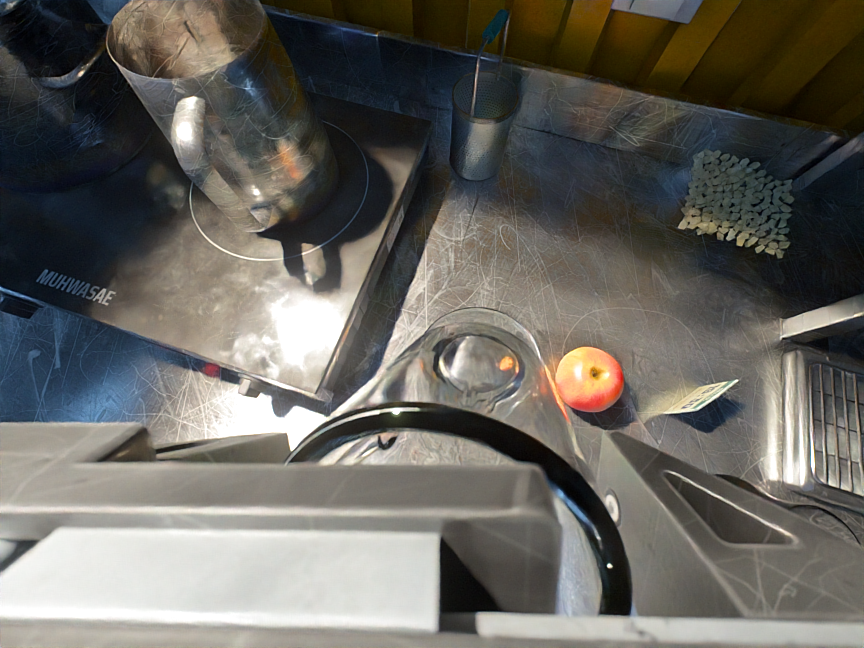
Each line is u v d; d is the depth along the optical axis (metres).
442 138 0.539
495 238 0.480
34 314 0.444
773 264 0.465
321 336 0.358
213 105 0.263
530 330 0.435
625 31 0.440
